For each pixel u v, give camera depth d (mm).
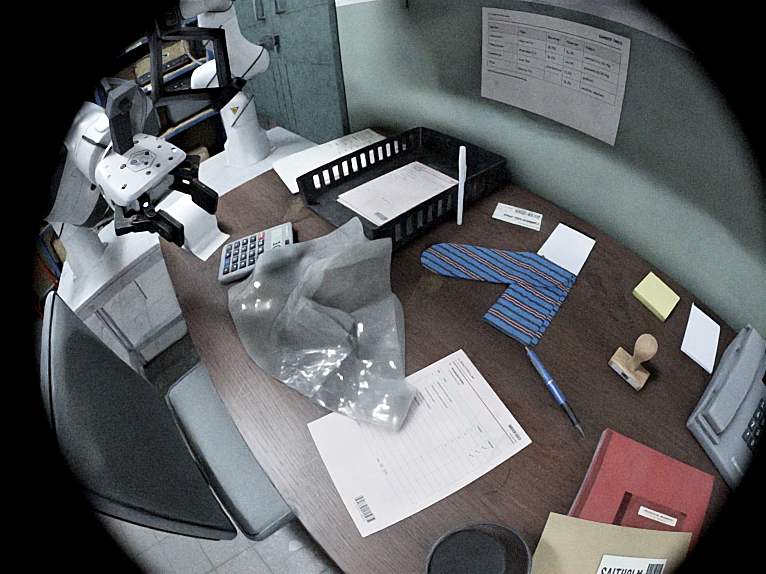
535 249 560
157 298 1575
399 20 622
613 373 399
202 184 315
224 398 401
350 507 314
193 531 365
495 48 520
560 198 637
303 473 340
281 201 698
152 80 225
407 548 284
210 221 602
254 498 551
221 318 491
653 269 522
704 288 453
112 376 453
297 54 1158
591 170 543
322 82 1163
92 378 367
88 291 641
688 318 444
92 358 401
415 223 564
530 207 642
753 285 349
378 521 303
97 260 721
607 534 250
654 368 394
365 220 622
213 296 523
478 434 364
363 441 365
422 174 719
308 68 1168
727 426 282
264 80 1511
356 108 957
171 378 1245
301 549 833
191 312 502
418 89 738
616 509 271
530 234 586
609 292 491
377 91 844
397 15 614
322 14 897
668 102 341
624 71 368
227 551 793
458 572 260
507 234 587
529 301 481
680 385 370
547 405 381
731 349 341
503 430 364
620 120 435
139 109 277
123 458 312
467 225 606
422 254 556
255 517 527
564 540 255
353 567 269
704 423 295
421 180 702
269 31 1187
